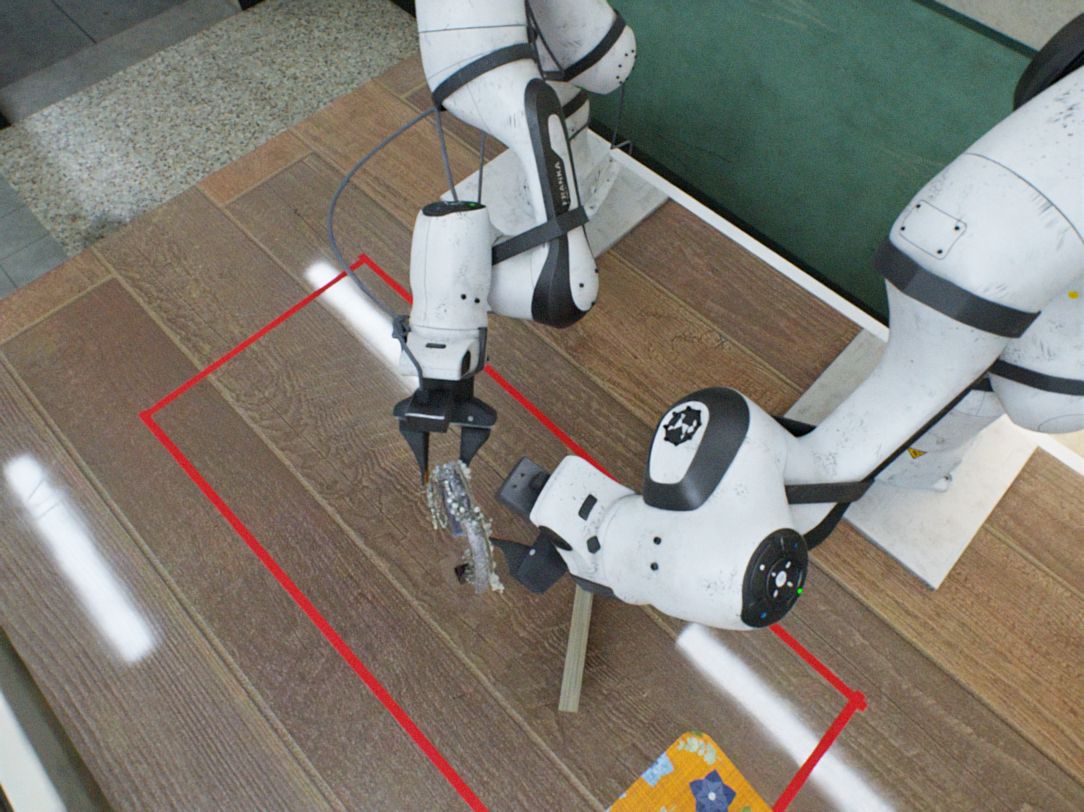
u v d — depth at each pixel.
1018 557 0.985
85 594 0.958
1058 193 0.393
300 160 1.365
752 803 0.837
